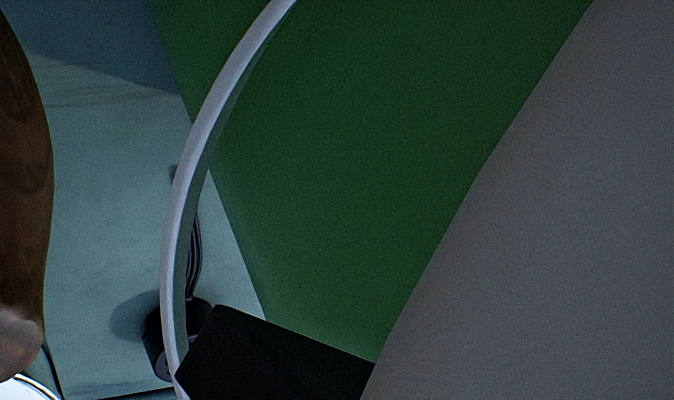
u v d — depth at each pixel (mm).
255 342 66
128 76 331
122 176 355
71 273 375
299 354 67
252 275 259
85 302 386
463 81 200
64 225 360
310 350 69
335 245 215
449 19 206
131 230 372
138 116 341
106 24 316
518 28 198
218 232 386
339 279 213
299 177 226
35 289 133
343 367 70
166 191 365
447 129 199
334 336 215
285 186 230
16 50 150
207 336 67
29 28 309
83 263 374
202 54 265
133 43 324
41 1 305
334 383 66
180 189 231
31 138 141
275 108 234
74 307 386
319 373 66
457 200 194
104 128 340
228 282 404
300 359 67
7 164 136
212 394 65
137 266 383
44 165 142
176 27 280
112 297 389
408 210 201
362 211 209
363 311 206
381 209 205
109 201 360
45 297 378
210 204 376
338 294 213
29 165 138
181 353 253
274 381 62
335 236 215
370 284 205
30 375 268
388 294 201
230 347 65
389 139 207
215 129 226
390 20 214
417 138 203
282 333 70
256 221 244
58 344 396
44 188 140
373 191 208
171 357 252
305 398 61
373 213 207
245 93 245
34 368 271
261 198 240
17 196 135
